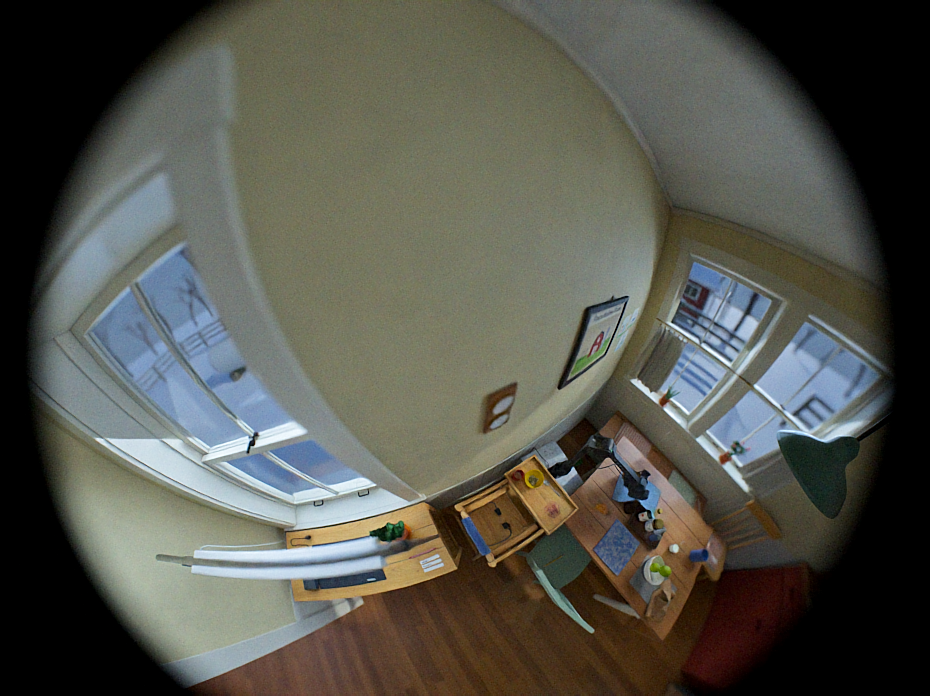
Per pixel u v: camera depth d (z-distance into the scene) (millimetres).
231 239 75
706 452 555
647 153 204
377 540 271
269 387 182
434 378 358
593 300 499
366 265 196
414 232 199
